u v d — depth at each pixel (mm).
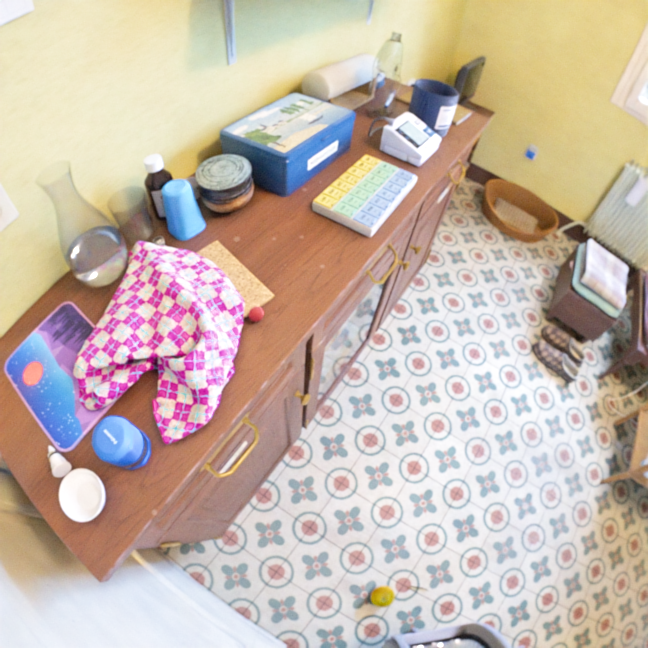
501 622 978
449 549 1136
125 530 384
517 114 1727
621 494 1226
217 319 521
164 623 613
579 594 1008
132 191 637
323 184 737
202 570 1053
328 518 1186
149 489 416
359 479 1265
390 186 711
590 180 1714
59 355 496
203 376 462
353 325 1459
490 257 1884
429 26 1228
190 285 534
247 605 1004
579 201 1857
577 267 1494
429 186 763
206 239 637
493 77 1643
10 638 237
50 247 534
